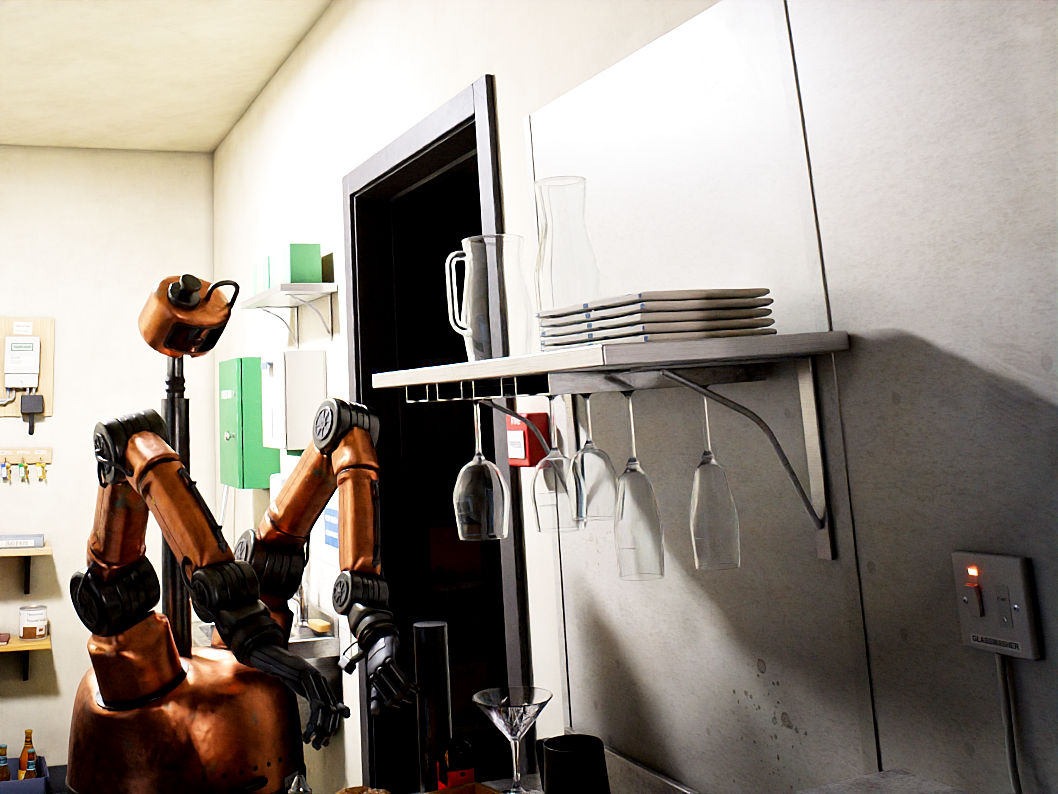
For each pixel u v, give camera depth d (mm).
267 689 1771
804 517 1231
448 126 2349
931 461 1061
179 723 1674
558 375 1225
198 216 5074
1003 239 1003
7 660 4264
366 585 1722
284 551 2002
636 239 1634
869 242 1174
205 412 4813
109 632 1705
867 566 1129
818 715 1174
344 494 1838
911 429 1091
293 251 3138
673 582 1467
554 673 1768
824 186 1251
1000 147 1015
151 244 4970
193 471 4719
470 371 1403
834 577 1175
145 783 1641
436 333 5241
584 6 1845
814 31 1286
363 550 1758
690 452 1458
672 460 1497
